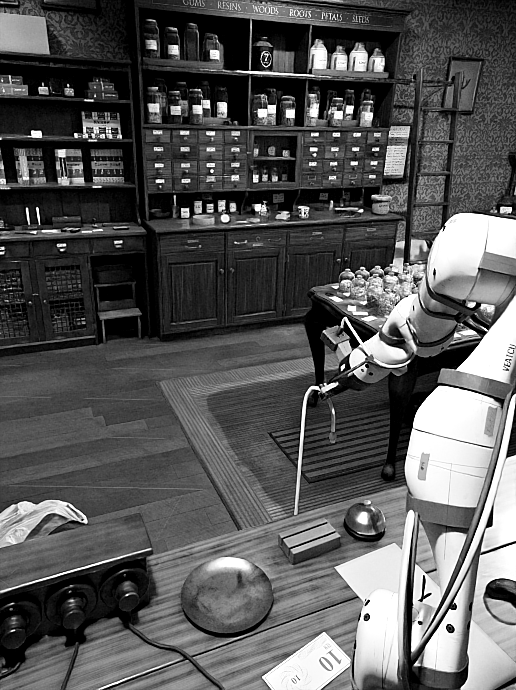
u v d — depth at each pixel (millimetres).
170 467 2852
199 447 3016
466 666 553
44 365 3899
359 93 4709
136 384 3677
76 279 3998
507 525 1188
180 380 3738
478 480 550
